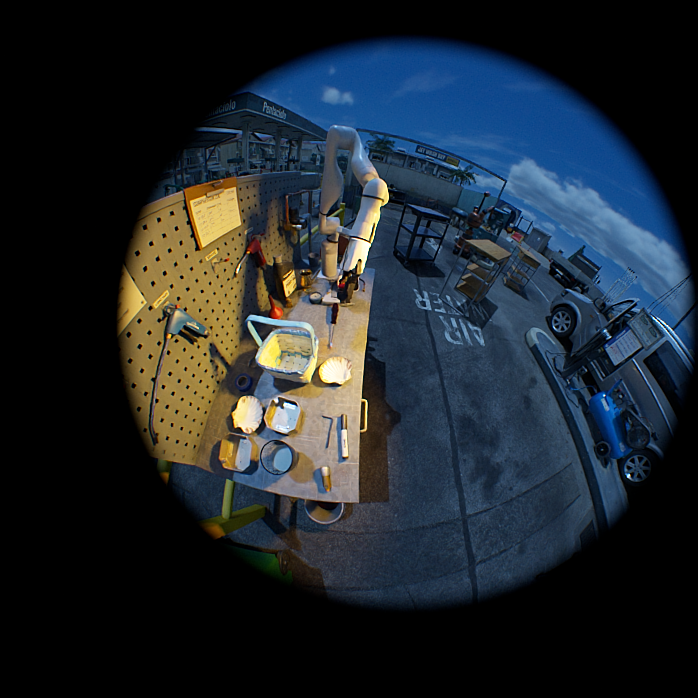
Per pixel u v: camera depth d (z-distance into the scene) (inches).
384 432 46.65
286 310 26.93
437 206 363.88
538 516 30.37
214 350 14.11
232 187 10.87
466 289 118.88
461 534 27.48
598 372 78.42
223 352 15.85
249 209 15.62
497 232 166.43
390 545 23.55
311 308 28.95
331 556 17.98
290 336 20.20
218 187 8.98
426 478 39.25
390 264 119.41
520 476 42.18
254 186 14.64
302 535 19.90
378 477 36.91
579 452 49.48
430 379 64.30
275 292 28.96
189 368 9.93
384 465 39.72
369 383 56.77
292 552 15.50
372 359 63.73
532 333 99.37
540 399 69.76
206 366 12.60
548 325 130.75
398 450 43.75
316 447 15.19
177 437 6.50
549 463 46.20
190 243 8.39
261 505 21.09
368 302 34.15
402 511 31.23
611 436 40.65
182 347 9.11
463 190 340.25
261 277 23.40
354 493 12.91
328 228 28.16
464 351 79.45
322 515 23.67
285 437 14.66
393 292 96.54
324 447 15.49
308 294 31.13
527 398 68.52
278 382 18.66
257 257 20.49
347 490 12.94
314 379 20.72
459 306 105.30
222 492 18.29
